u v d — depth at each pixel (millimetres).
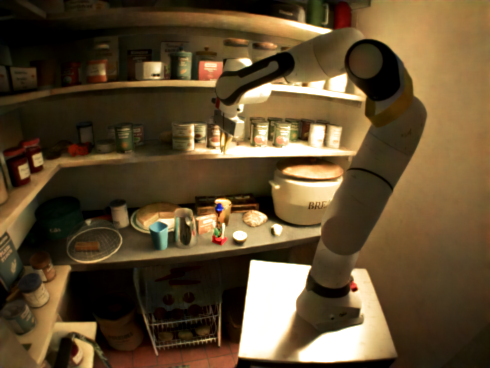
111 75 849
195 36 970
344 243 448
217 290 1636
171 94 1050
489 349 501
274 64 543
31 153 637
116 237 908
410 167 841
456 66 580
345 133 1207
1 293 552
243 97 661
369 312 656
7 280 597
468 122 576
